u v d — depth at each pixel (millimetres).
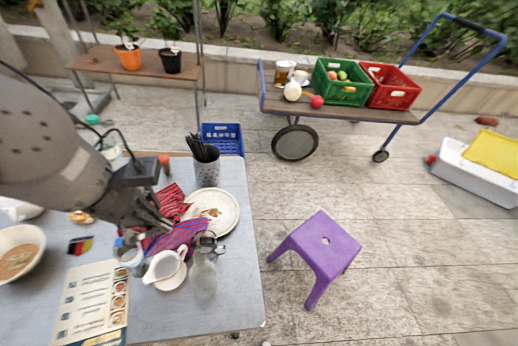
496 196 1561
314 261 864
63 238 613
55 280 542
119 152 721
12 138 195
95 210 324
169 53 1458
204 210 708
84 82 1933
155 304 529
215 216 697
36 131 210
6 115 192
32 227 562
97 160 304
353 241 940
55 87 1930
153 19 1296
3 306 497
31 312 495
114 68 1454
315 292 917
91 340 471
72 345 462
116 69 1447
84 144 294
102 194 322
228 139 1765
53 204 276
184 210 668
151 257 602
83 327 484
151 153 1176
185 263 600
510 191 1492
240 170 857
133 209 383
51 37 1668
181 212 665
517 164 1461
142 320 505
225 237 663
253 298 558
